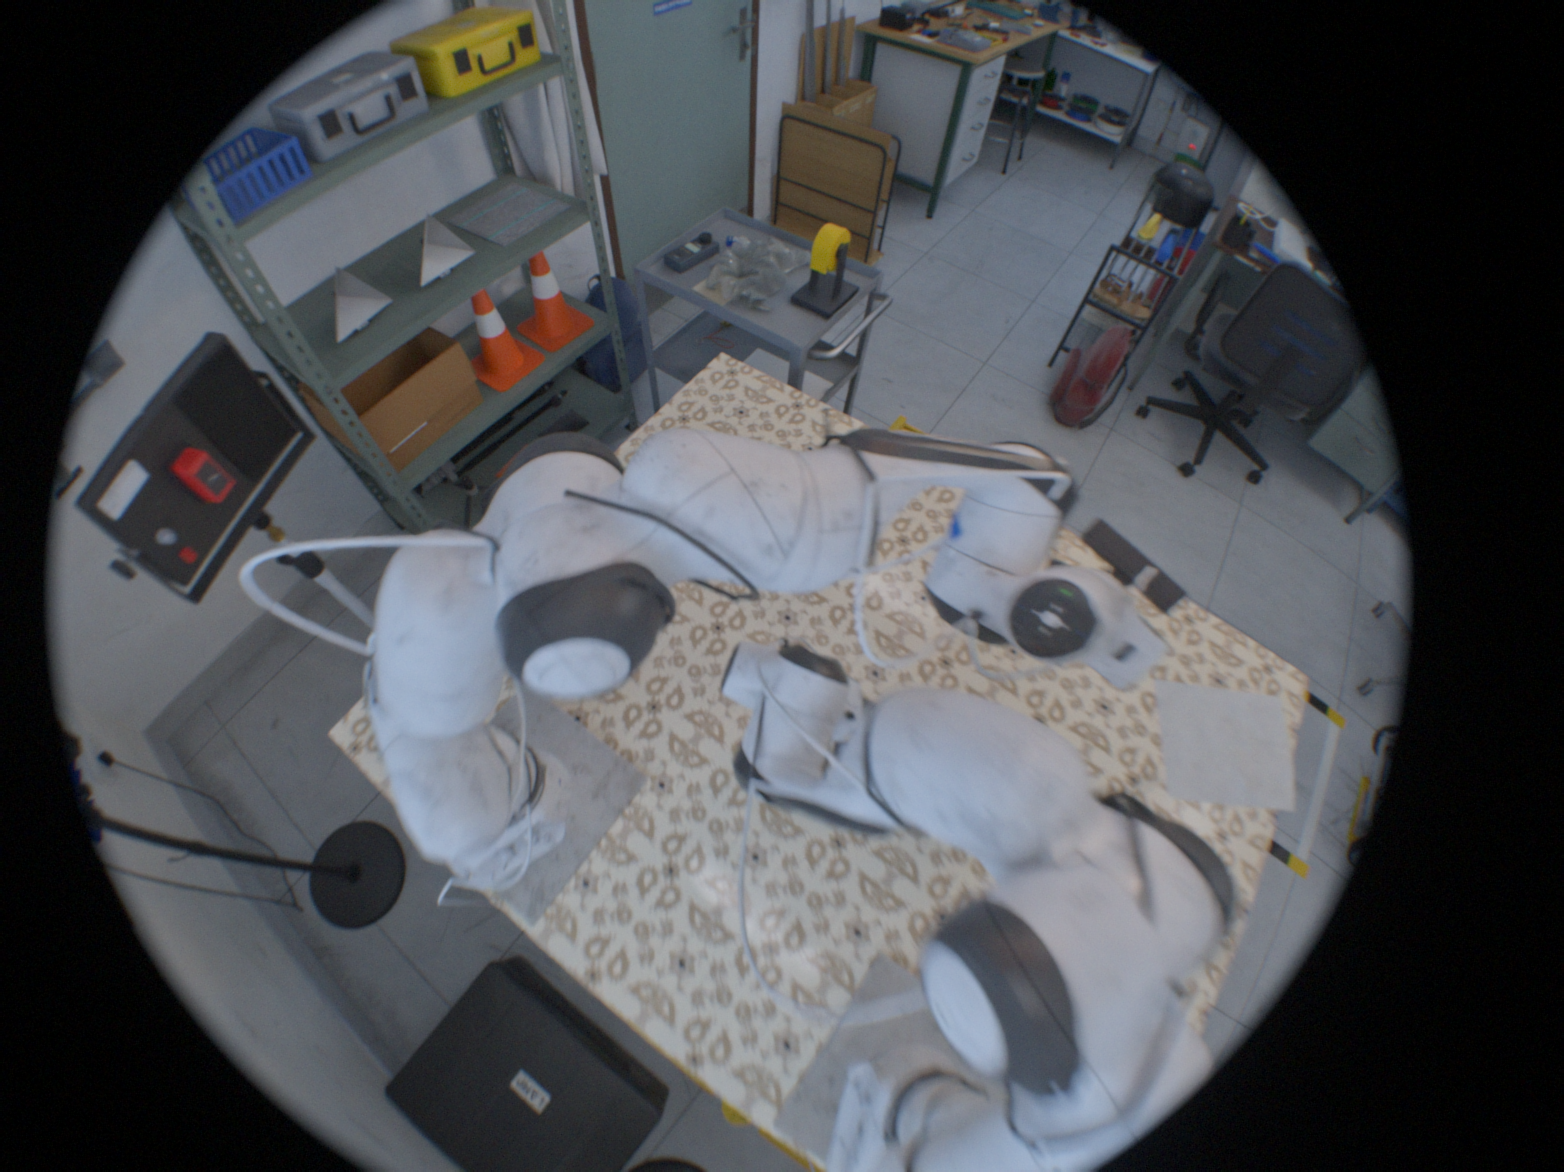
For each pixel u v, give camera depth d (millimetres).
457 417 1669
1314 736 1718
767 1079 744
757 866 879
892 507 447
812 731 647
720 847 892
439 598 404
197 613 1633
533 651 360
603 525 398
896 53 2555
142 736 1615
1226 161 3022
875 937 830
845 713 752
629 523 394
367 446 1453
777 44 2225
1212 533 2101
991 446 502
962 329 2626
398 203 1484
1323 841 1552
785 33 2216
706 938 832
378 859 1552
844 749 503
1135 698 998
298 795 1656
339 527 1929
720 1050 762
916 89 2638
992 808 348
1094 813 356
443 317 1817
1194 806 906
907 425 2178
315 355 1172
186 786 1609
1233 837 878
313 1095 971
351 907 1490
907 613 1079
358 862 1542
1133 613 545
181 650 1641
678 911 849
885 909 848
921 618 1074
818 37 2340
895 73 2635
